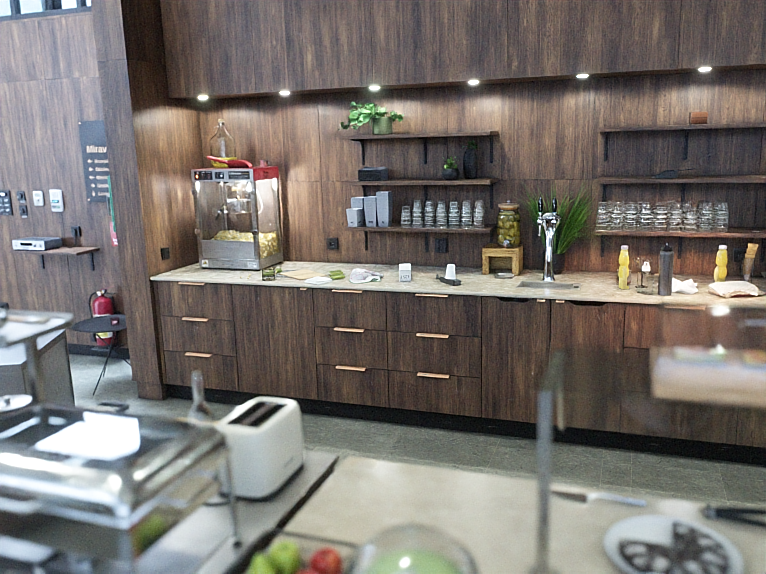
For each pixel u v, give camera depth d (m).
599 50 3.951
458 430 4.382
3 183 6.107
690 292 3.857
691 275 4.353
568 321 3.950
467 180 4.460
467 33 4.174
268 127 5.140
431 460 3.989
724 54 3.748
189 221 5.249
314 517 1.734
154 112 4.815
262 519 1.732
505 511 1.735
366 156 4.931
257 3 4.583
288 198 5.205
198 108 5.297
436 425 4.428
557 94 4.417
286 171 5.164
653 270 4.442
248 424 1.839
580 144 4.433
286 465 1.898
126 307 4.954
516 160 4.587
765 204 4.149
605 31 3.920
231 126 5.240
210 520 1.735
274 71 4.642
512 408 4.170
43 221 6.043
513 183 4.625
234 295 4.666
